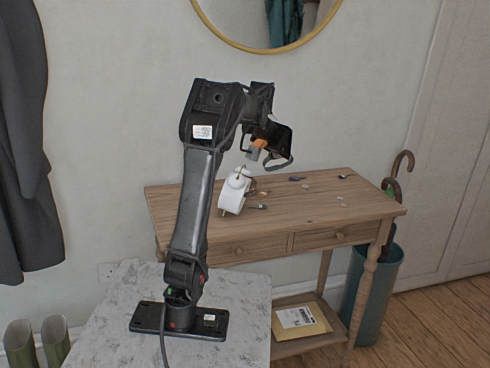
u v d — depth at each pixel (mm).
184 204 702
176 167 1349
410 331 1873
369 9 1323
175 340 734
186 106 694
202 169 685
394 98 1522
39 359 1489
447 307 2034
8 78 970
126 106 1203
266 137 1031
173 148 1314
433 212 1917
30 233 1214
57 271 1377
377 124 1551
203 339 736
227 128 675
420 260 2055
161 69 1189
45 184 1185
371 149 1598
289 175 1453
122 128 1229
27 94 1055
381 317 1709
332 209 1244
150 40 1142
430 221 1940
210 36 1193
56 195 1255
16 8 979
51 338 1392
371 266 1391
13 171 1126
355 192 1361
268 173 1485
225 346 728
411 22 1398
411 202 1821
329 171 1507
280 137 1060
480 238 2144
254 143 1048
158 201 1225
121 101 1192
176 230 710
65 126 1171
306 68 1344
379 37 1383
